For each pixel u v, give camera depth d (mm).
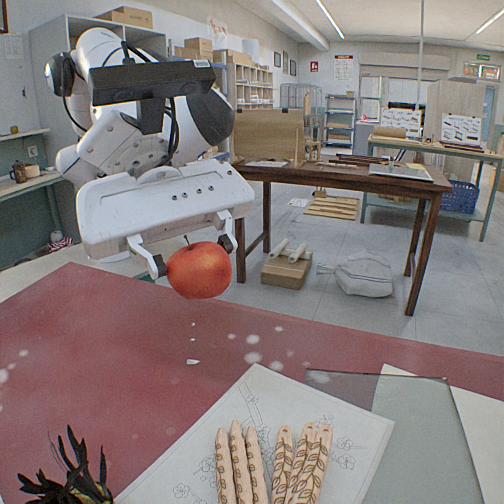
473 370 427
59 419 376
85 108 746
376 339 515
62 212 2512
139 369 470
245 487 272
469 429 337
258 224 3220
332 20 5329
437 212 1502
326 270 2173
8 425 356
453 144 2722
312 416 386
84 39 521
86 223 293
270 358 490
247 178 1881
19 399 399
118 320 581
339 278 2105
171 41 2693
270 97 5093
